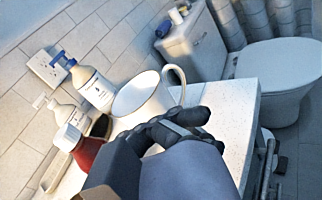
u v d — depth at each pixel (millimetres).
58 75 486
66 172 395
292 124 933
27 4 437
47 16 471
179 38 695
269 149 222
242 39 1189
